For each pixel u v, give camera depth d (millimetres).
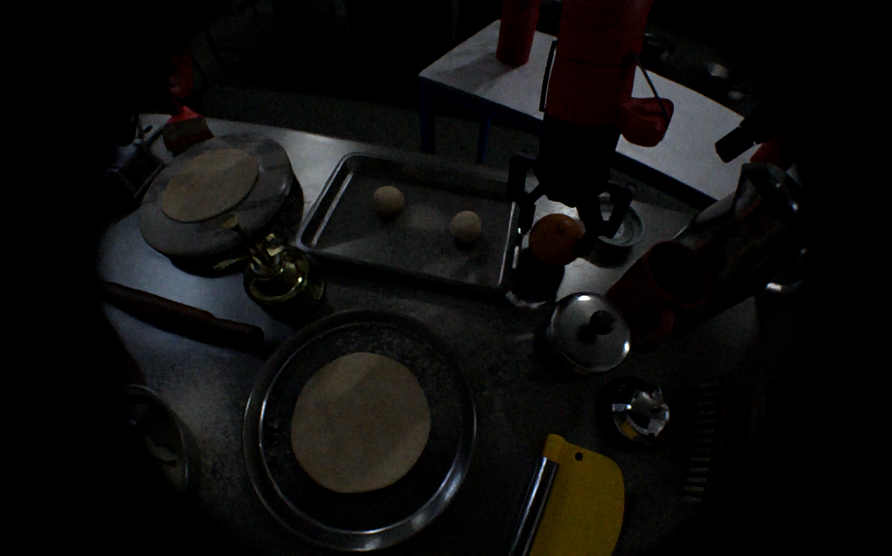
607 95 239
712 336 385
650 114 231
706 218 333
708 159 651
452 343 373
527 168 356
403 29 2120
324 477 291
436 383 348
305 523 269
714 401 318
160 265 409
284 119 1904
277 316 368
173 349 351
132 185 470
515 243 418
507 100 714
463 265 425
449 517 285
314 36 2062
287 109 1958
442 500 281
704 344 380
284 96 2034
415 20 2208
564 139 276
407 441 312
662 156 643
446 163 522
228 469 293
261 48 1991
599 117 252
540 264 431
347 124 1883
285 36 2075
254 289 333
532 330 384
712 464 271
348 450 305
